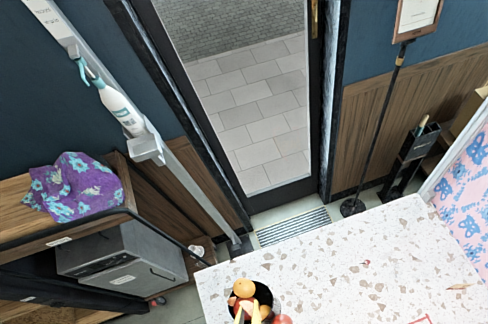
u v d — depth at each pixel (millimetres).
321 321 607
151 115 740
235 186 1341
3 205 710
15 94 581
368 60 852
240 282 443
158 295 1339
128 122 627
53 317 1241
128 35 562
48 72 569
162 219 1187
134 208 732
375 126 1174
